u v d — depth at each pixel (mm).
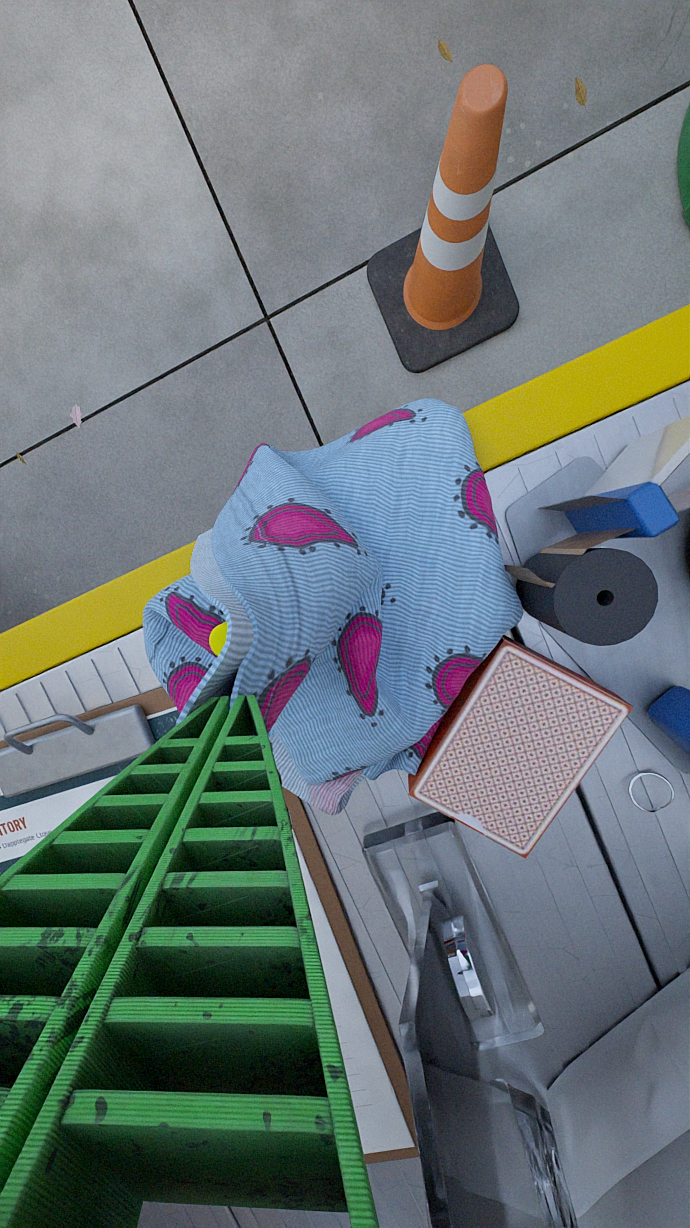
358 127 981
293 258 1032
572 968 249
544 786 216
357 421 1064
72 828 82
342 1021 264
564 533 215
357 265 1019
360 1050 265
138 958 61
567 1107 239
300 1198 54
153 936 61
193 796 85
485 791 221
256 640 121
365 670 196
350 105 977
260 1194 54
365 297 1025
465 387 1026
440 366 1026
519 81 935
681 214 934
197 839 76
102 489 1159
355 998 261
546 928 248
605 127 930
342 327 1039
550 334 992
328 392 1062
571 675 206
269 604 136
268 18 973
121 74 1022
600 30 908
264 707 133
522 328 997
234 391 1087
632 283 961
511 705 212
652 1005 241
